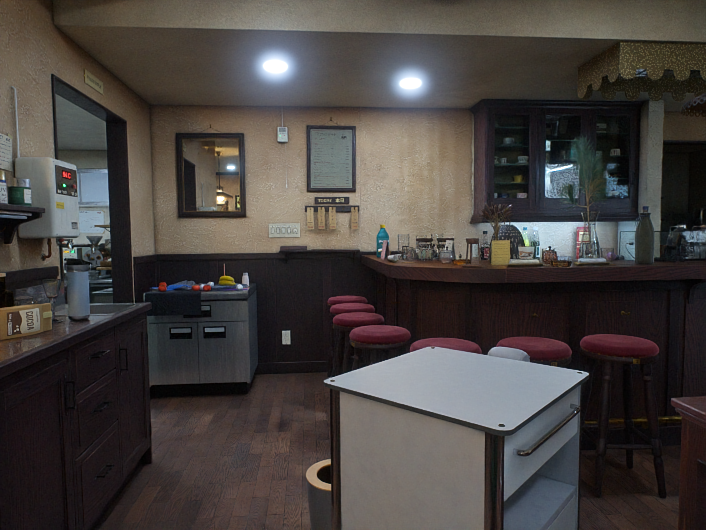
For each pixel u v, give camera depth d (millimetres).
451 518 888
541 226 4397
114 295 3537
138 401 2425
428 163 4269
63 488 1673
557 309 2630
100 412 1958
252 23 2591
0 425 1329
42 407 1554
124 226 3513
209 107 4080
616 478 2375
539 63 3153
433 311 2735
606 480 2357
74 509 1736
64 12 2507
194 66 3143
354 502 1050
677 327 2693
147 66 3132
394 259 3030
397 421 959
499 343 2288
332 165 4184
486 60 3090
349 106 4156
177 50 2870
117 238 3514
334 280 4254
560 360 2125
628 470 2454
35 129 2326
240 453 2697
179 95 3780
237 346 3627
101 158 6607
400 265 2703
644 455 2618
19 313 1670
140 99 3814
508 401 937
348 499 1061
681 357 2718
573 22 2740
